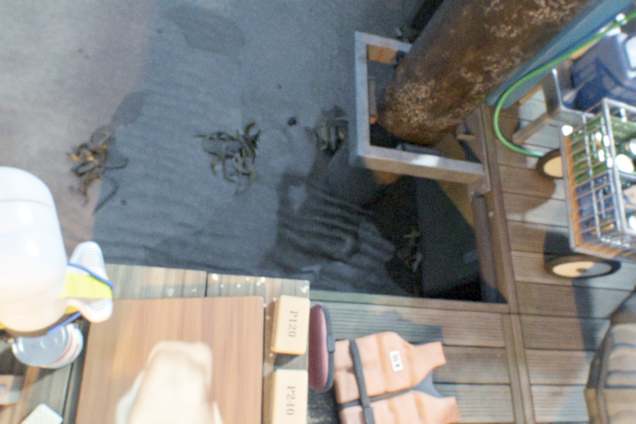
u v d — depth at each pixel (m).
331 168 2.995
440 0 3.502
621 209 1.597
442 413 1.673
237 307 0.856
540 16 1.500
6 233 0.324
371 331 1.780
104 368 0.760
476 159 2.345
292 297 0.877
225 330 0.836
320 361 1.292
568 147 1.925
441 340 1.854
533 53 1.697
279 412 0.800
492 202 2.201
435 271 2.876
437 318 1.882
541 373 1.939
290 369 0.861
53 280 0.346
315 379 1.336
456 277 2.648
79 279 0.476
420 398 1.662
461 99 1.931
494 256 2.143
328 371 1.237
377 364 1.665
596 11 1.776
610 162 1.680
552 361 1.974
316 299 1.758
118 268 0.831
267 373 0.846
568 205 1.832
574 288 2.143
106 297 0.503
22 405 0.722
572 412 1.921
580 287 2.158
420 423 1.641
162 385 0.775
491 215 2.191
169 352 0.797
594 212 1.744
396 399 1.635
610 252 1.778
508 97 2.308
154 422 0.754
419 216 3.155
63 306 0.480
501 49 1.648
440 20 1.781
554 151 2.115
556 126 2.483
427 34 1.879
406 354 1.713
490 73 1.766
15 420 0.713
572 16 1.505
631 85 1.950
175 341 0.805
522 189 2.254
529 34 1.572
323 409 1.630
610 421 1.416
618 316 1.544
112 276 0.824
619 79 1.969
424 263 3.019
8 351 0.740
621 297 2.209
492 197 2.206
